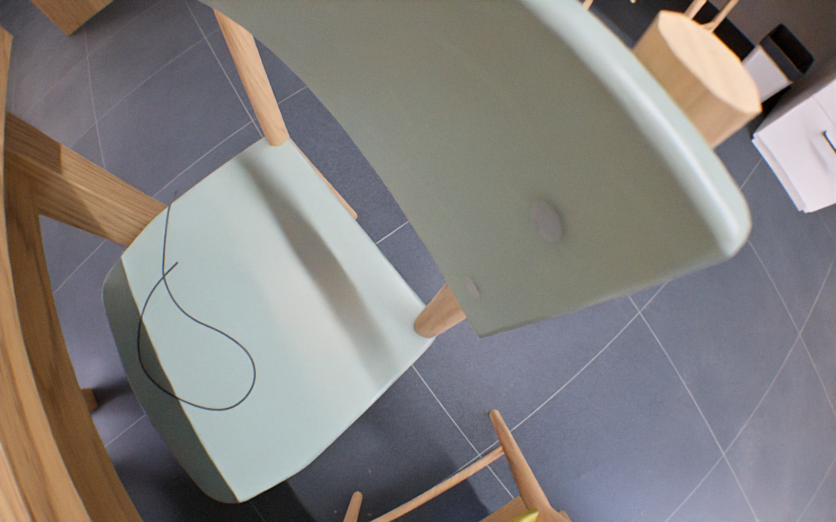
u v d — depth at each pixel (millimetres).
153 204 464
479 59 63
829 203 781
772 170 966
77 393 188
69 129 993
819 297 847
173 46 1070
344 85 144
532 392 798
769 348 810
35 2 898
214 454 348
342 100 158
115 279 396
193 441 351
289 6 136
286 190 424
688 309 843
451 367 812
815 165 776
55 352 187
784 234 903
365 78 121
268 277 399
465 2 56
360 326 387
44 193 258
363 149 174
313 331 385
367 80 120
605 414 782
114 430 747
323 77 161
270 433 357
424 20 71
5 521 74
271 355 378
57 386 173
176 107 991
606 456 755
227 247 407
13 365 108
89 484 152
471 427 779
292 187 425
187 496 716
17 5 1322
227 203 421
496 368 812
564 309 80
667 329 830
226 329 384
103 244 877
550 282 80
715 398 781
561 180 60
